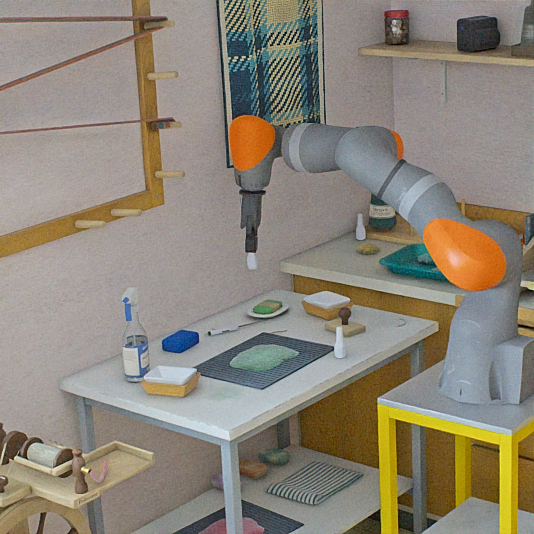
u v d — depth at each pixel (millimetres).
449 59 4232
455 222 3453
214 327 4011
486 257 3398
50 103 3523
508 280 3496
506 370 3492
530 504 3989
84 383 3647
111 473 3357
